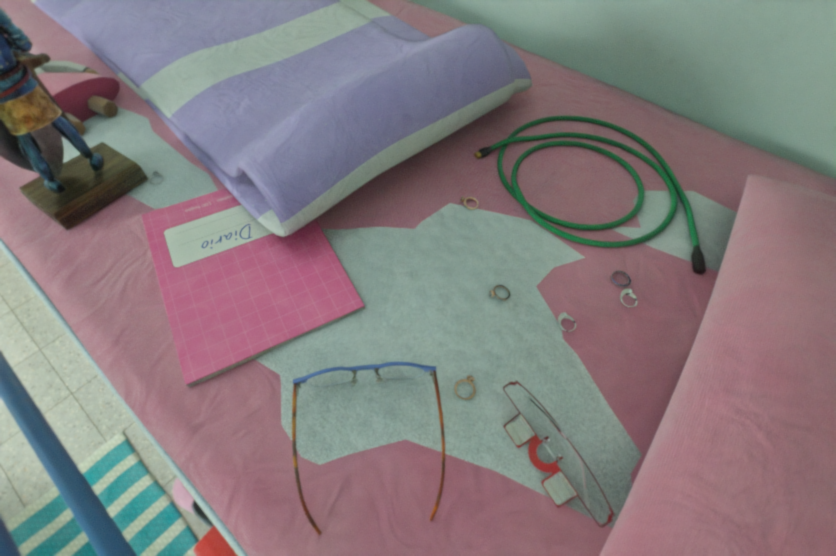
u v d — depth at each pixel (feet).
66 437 5.453
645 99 2.670
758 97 2.287
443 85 1.851
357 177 1.690
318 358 1.497
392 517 1.231
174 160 2.073
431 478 1.294
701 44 2.310
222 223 1.817
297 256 1.727
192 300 1.594
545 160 2.161
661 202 2.002
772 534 0.963
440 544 1.196
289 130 1.582
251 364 1.487
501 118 2.355
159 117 2.273
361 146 1.662
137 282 1.668
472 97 1.949
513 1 2.840
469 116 1.998
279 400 1.417
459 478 1.296
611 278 1.727
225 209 1.864
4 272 6.870
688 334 1.607
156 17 2.588
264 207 1.828
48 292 1.631
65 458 0.975
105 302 1.613
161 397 1.412
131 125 2.217
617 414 1.424
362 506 1.245
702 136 2.311
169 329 1.555
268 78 2.261
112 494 5.081
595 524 1.237
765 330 1.282
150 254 1.748
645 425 1.406
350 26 2.610
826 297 1.308
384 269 1.728
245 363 1.488
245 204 1.852
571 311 1.650
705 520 1.002
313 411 1.397
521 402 1.430
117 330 1.547
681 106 2.560
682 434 1.164
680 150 2.236
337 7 2.748
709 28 2.245
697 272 1.753
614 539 1.072
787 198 1.654
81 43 2.681
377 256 1.768
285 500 1.248
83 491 0.933
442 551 1.187
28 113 1.560
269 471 1.292
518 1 2.818
